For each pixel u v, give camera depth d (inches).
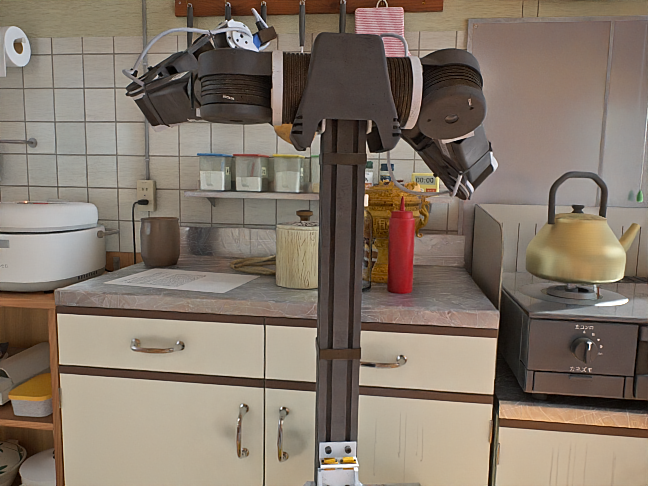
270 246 62.74
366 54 28.23
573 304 41.78
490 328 40.06
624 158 56.92
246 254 63.25
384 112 28.71
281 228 46.62
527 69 57.11
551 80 56.93
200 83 30.76
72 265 54.94
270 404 42.80
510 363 44.91
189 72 31.71
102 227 60.72
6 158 66.56
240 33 39.20
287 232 46.18
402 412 41.42
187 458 44.38
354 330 31.14
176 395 43.80
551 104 57.22
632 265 57.36
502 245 43.74
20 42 61.35
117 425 44.87
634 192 57.20
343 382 31.49
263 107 28.94
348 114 28.55
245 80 28.24
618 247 42.62
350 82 28.34
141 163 64.29
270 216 62.97
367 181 58.26
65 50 63.82
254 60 28.15
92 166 65.17
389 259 45.59
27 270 51.79
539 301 42.60
